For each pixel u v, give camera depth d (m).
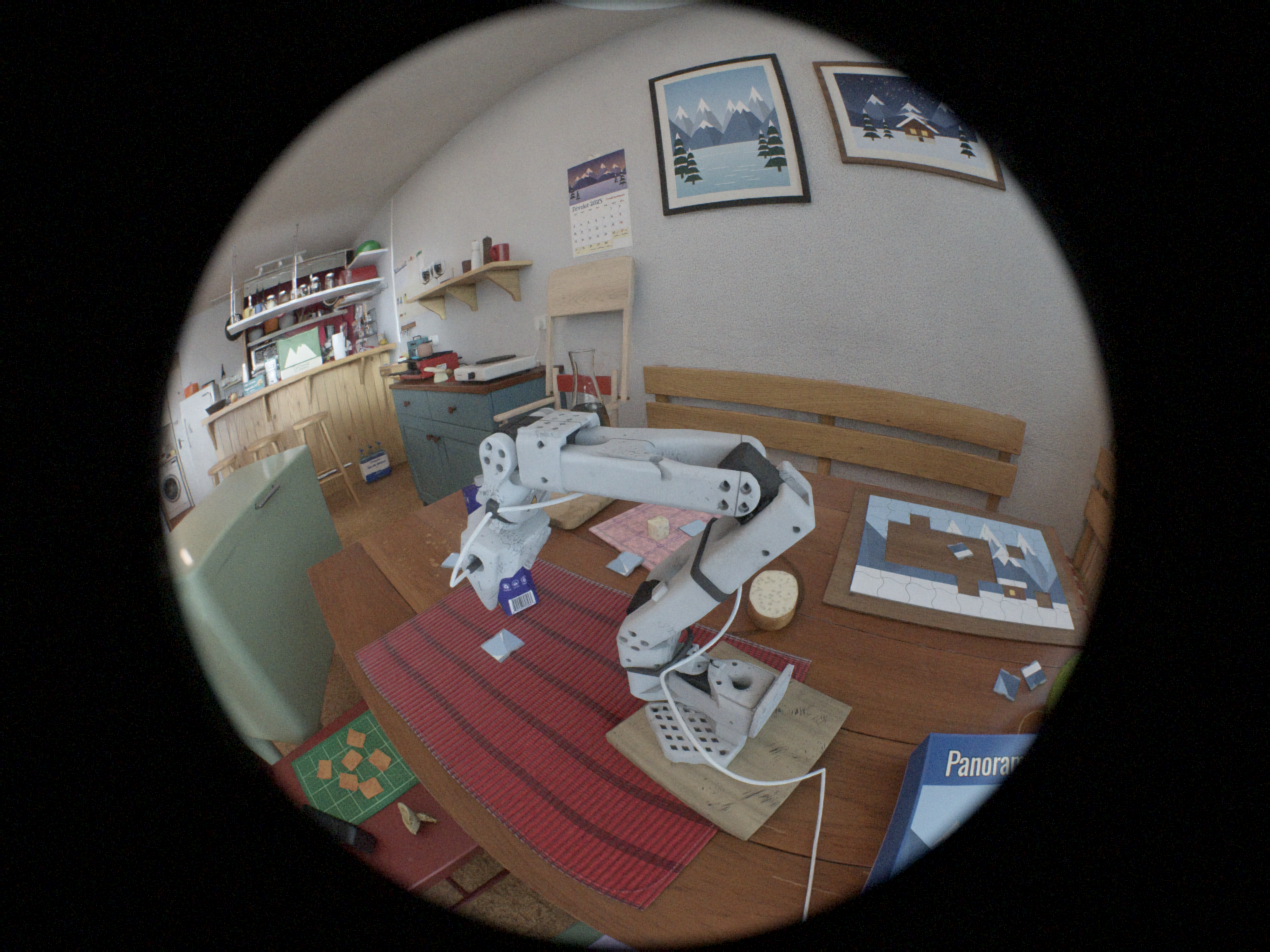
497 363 1.487
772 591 0.425
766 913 0.109
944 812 0.112
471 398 1.494
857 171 0.729
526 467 0.217
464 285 1.815
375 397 2.945
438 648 0.387
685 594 0.209
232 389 2.563
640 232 1.229
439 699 0.318
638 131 1.038
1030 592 0.309
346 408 2.725
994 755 0.130
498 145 1.405
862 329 0.943
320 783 0.332
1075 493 0.581
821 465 1.145
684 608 0.210
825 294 0.968
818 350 1.050
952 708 0.232
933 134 0.489
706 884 0.147
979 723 0.197
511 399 1.515
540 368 1.665
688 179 1.033
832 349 1.022
